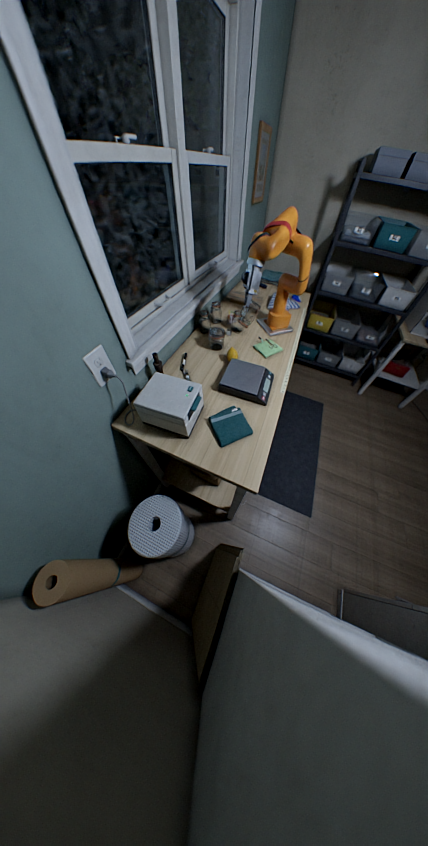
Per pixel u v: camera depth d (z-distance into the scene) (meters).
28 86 0.269
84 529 0.803
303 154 1.387
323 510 1.445
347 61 1.010
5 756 0.242
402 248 1.303
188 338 1.130
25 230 0.351
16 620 0.492
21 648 0.425
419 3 0.813
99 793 0.258
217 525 1.359
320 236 1.717
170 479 1.311
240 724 0.242
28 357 0.433
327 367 2.222
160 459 1.321
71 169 0.375
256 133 1.066
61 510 0.659
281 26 0.886
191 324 1.129
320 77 1.093
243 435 0.744
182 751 0.389
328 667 0.139
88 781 0.265
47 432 0.532
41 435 0.519
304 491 1.518
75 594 0.612
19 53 0.248
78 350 0.545
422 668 0.208
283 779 0.131
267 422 0.807
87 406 0.636
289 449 1.728
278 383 0.945
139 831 0.239
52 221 0.386
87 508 0.784
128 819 0.245
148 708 0.457
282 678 0.193
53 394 0.517
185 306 1.005
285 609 0.249
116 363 0.696
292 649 0.197
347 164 1.336
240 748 0.214
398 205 1.378
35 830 0.199
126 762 0.318
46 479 0.571
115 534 1.059
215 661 0.572
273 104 1.131
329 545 1.312
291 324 1.282
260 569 1.221
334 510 1.447
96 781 0.270
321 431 1.863
